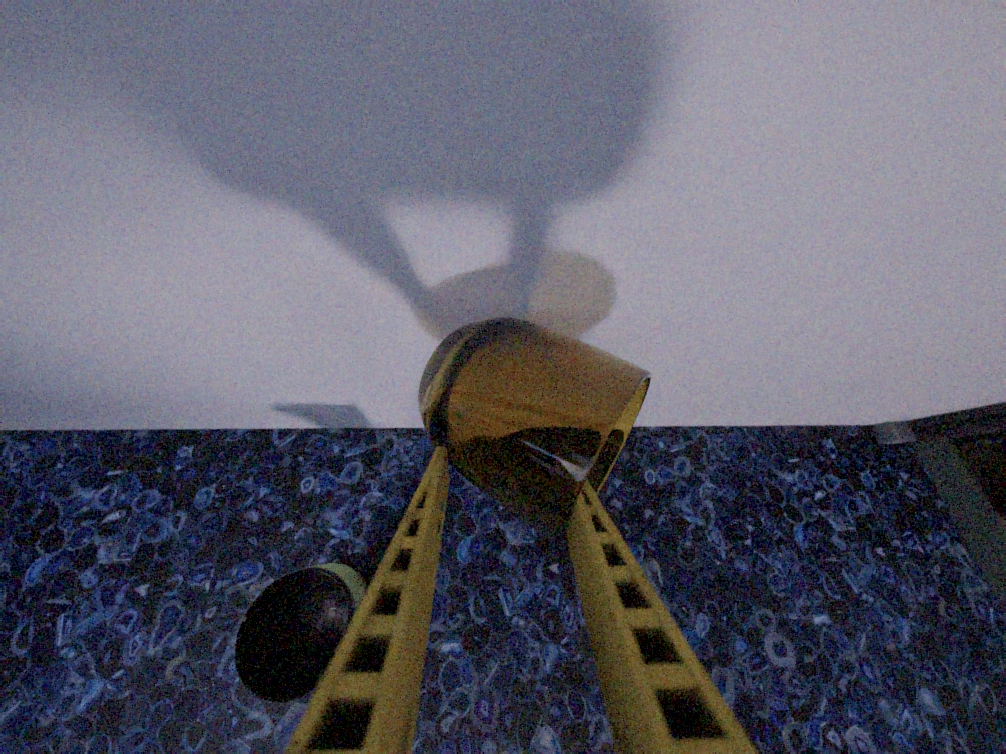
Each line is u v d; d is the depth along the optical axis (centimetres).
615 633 6.6
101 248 12.5
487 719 31.1
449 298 16.2
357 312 17.1
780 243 13.3
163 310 16.4
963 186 11.1
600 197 11.1
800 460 45.1
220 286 14.8
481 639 33.5
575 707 32.0
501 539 37.4
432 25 7.0
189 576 33.2
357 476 38.6
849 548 40.9
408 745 6.5
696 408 36.9
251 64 7.5
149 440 38.0
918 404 38.1
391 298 16.0
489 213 11.6
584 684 32.8
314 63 7.6
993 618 39.2
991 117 9.1
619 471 42.0
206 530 35.0
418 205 11.2
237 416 34.5
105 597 31.9
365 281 14.8
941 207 11.9
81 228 11.7
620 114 8.7
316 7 6.7
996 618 39.3
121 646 30.6
